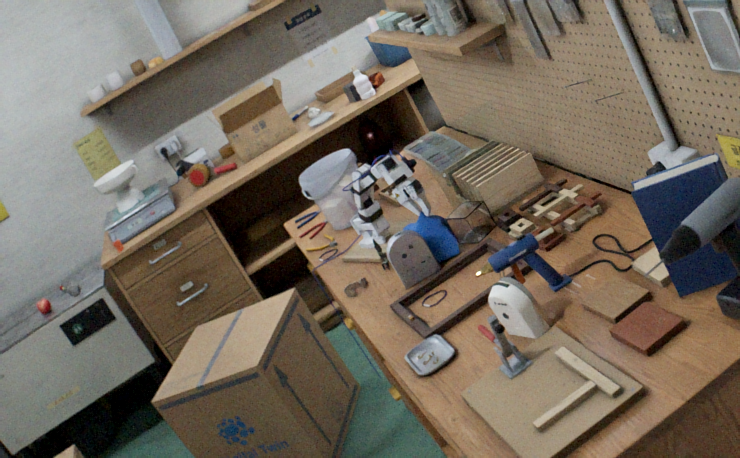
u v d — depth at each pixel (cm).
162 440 359.6
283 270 454.4
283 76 448.3
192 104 422.6
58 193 385.9
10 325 354.0
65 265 389.7
